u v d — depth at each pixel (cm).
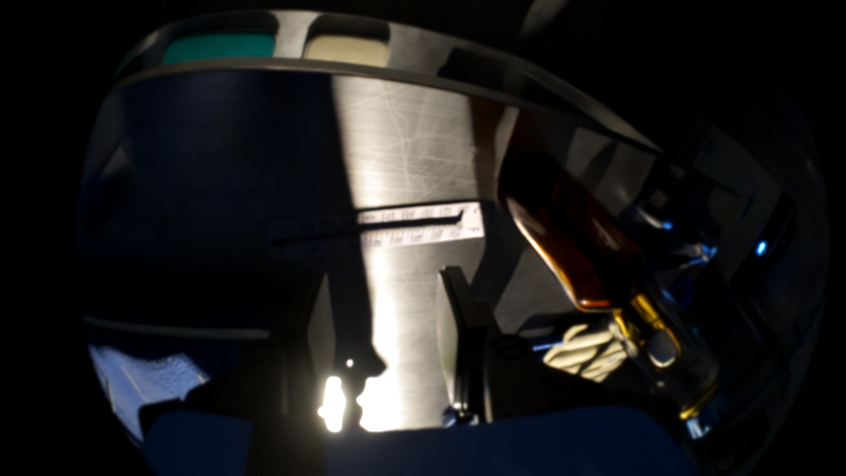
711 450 154.9
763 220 112.2
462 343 9.0
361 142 16.1
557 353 40.5
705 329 188.6
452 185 19.9
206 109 11.5
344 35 64.2
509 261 26.7
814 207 101.6
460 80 86.4
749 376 121.1
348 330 25.2
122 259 13.1
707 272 165.0
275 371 6.8
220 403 6.0
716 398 25.5
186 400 5.7
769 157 139.2
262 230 16.9
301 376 7.8
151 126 10.3
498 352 8.4
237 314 17.5
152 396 14.7
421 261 23.1
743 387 128.0
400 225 20.3
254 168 14.6
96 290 12.4
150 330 13.4
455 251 23.7
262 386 6.3
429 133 17.1
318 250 19.2
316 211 17.6
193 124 11.6
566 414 5.4
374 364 29.7
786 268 130.2
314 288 10.3
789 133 116.1
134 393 14.0
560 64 114.5
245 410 5.5
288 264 19.1
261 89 12.3
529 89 118.2
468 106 16.9
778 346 126.0
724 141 129.9
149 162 11.3
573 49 111.4
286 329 8.0
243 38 53.4
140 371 12.7
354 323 24.9
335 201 17.7
